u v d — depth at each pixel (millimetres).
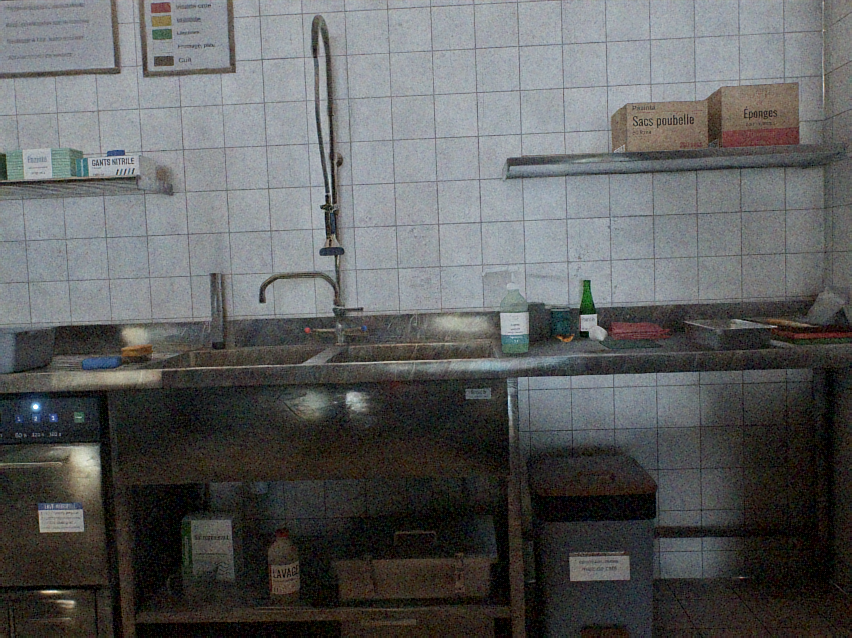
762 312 2716
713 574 2802
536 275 2759
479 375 2089
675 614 2524
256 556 2635
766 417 2755
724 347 2109
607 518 2188
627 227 2733
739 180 2704
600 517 2189
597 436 2787
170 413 2160
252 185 2784
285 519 2862
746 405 2755
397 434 2134
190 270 2816
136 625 2224
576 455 2795
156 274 2822
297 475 2155
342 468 2148
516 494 2137
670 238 2728
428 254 2771
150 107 2782
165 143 2788
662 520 2797
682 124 2460
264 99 2762
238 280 2810
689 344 2329
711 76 2685
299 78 2751
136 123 2788
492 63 2716
